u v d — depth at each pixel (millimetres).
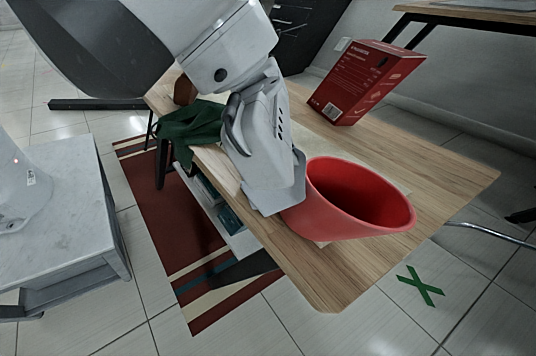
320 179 273
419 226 276
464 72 1272
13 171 328
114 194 1002
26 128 1439
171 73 943
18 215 360
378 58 365
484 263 747
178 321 636
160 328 624
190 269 740
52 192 427
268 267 353
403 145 402
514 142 1184
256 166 151
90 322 637
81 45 73
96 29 71
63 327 629
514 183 1017
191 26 91
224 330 618
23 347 596
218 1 88
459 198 309
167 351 586
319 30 1733
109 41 75
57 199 417
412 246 257
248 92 205
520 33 734
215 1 86
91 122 1485
